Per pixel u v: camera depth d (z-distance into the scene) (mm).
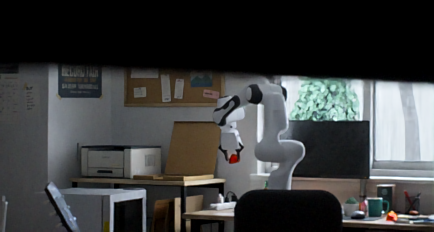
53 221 6140
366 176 6287
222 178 6899
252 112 6878
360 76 621
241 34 544
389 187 6270
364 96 6652
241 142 6911
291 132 6508
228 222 6946
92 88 7187
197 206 6847
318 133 6428
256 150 5633
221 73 537
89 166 6909
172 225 6721
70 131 6986
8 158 6932
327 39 597
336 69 603
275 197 4520
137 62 492
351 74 614
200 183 6658
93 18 472
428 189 6339
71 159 6994
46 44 453
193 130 7030
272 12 562
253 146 6872
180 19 512
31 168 6848
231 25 538
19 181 6890
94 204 6062
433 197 6338
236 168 6925
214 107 7003
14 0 441
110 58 479
